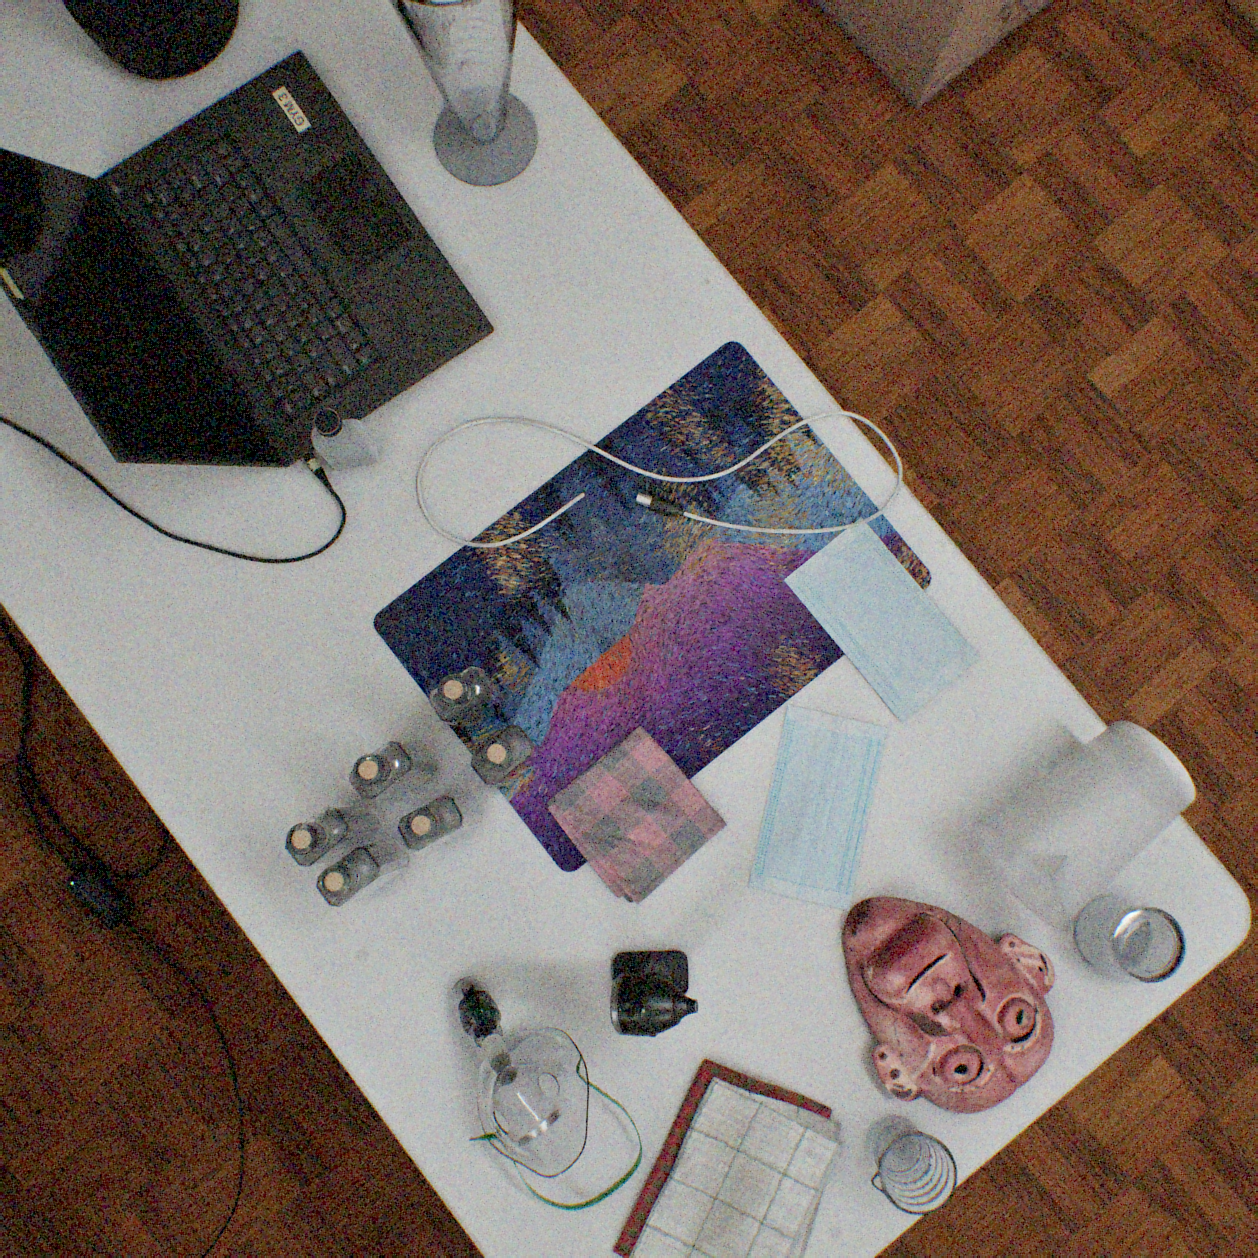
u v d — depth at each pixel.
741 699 1.263
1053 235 2.084
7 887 1.962
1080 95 2.112
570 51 2.123
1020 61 2.120
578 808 1.246
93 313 1.151
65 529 1.286
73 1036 1.936
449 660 1.268
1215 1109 1.922
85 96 1.340
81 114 1.338
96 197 1.288
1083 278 2.075
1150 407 2.050
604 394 1.302
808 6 2.131
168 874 1.964
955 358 2.060
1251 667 2.000
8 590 1.278
